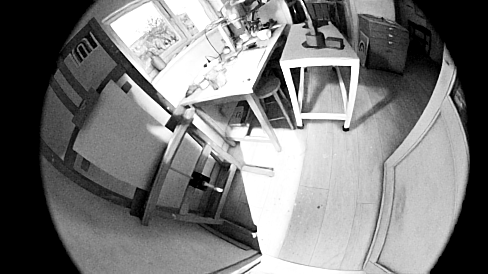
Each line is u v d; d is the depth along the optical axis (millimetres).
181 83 906
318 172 1001
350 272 481
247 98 725
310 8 2625
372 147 873
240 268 536
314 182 977
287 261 734
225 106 1357
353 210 736
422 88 684
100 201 345
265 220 976
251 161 1308
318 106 1309
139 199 421
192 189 741
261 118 859
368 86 1145
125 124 354
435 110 157
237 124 1296
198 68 1021
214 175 1333
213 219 903
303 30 911
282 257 767
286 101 1330
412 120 713
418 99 709
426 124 240
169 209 682
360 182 807
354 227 669
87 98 169
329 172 961
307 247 744
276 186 1089
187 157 1045
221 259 556
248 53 838
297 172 1076
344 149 989
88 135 208
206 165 1245
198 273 346
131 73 354
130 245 266
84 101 151
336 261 590
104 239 169
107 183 450
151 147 472
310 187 971
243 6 1347
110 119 291
